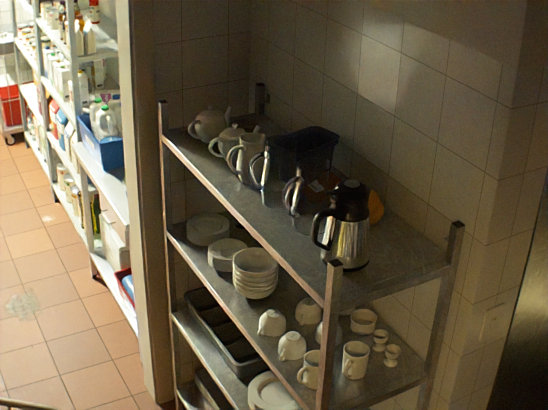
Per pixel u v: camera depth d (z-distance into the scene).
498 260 2.034
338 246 1.991
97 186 3.669
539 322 2.393
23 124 5.917
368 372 2.278
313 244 2.134
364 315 2.494
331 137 2.461
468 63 1.867
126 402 3.577
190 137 2.737
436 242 2.159
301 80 2.648
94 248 4.410
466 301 2.089
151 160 2.943
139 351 3.919
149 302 3.265
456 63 1.908
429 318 2.270
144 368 3.613
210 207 3.215
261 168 2.404
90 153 3.922
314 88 2.582
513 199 1.941
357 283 1.974
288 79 2.731
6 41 5.788
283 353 2.301
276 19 2.708
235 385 2.800
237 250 2.755
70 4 3.712
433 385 2.323
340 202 1.946
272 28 2.751
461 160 1.981
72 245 4.787
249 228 2.224
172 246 3.019
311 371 2.168
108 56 3.964
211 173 2.493
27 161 5.824
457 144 1.981
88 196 4.199
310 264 2.046
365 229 1.987
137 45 2.686
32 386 3.625
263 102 2.915
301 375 2.159
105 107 3.827
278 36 2.724
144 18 2.650
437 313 2.167
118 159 3.778
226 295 2.604
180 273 3.296
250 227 2.216
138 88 2.770
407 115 2.150
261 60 2.887
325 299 1.896
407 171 2.212
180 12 2.728
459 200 2.025
